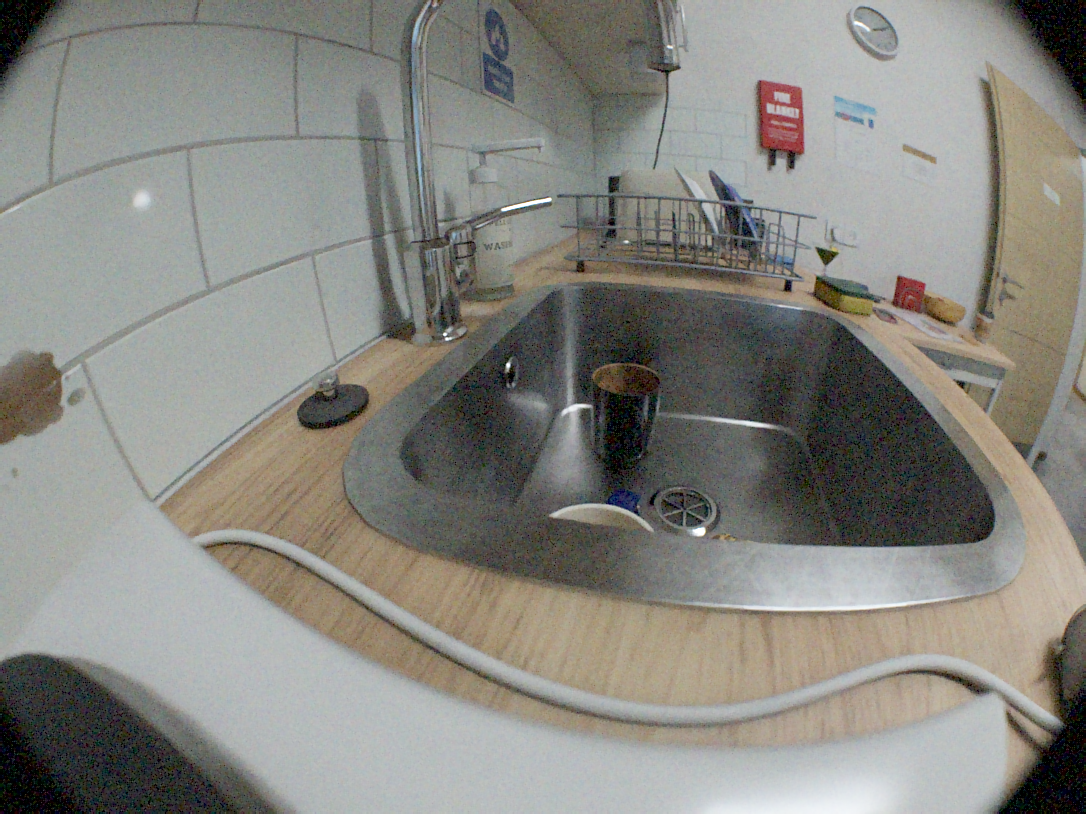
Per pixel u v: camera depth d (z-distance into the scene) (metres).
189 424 0.183
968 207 0.791
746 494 0.381
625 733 0.079
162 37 0.074
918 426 0.206
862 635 0.086
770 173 1.157
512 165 0.624
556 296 0.479
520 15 0.525
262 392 0.242
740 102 1.047
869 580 0.101
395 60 0.288
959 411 0.193
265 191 0.209
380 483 0.175
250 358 0.229
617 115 1.229
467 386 0.284
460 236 0.342
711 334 0.465
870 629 0.087
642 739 0.077
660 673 0.095
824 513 0.337
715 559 0.127
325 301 0.294
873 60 0.694
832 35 0.720
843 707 0.067
